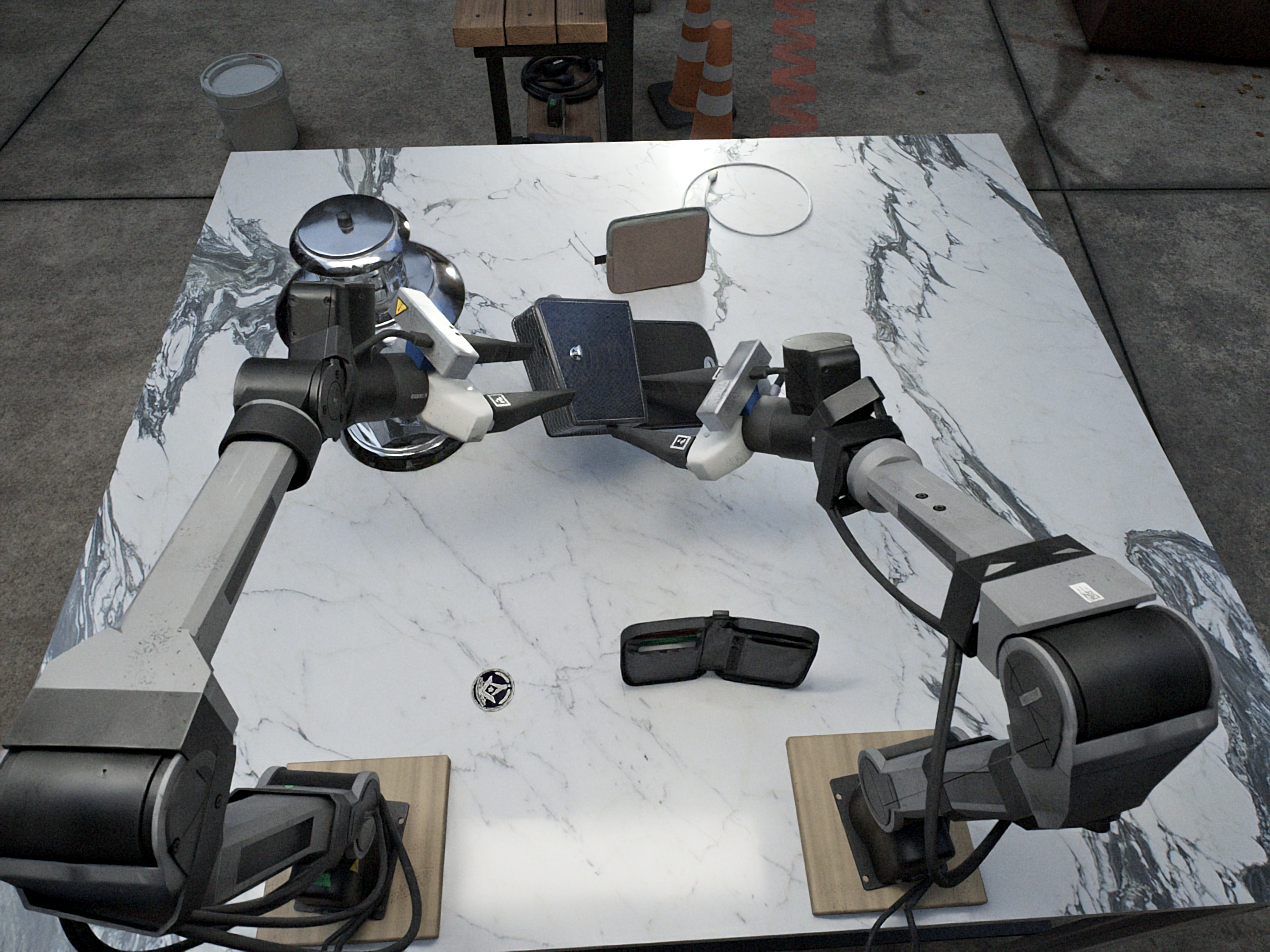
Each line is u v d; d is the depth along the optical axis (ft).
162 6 11.295
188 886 1.279
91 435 7.092
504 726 2.741
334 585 3.030
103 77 10.276
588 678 2.838
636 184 4.397
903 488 1.892
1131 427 3.488
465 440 2.308
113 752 1.253
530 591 3.024
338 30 10.965
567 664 2.866
